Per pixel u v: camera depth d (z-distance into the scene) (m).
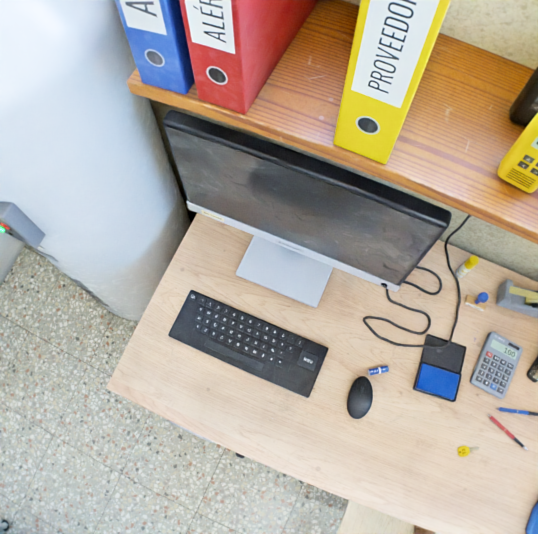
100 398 1.749
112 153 0.868
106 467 1.654
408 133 0.580
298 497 1.614
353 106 0.493
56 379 1.775
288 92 0.605
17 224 0.875
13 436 1.689
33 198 0.834
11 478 1.629
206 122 0.783
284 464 0.981
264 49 0.547
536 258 1.068
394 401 1.026
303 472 0.974
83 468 1.650
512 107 0.580
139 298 1.495
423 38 0.371
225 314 1.087
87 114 0.743
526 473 0.955
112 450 1.677
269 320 1.099
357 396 1.000
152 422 1.717
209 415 1.021
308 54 0.631
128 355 1.071
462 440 0.989
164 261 1.389
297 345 1.059
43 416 1.721
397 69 0.417
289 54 0.631
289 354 1.056
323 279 1.121
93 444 1.684
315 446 0.994
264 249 1.151
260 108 0.595
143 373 1.056
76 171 0.824
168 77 0.581
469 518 0.925
